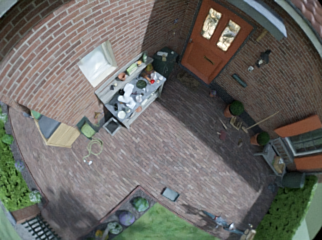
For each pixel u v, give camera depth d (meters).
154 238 2.209
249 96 2.480
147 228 2.310
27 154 2.625
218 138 3.059
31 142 2.755
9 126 2.773
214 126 3.146
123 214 2.275
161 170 2.799
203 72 3.285
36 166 2.562
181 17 2.070
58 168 2.640
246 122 3.164
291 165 2.186
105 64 1.864
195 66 3.334
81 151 2.825
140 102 2.326
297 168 1.817
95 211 2.393
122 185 2.655
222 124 3.145
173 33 2.384
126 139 2.973
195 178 2.758
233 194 2.607
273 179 2.669
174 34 2.474
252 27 1.334
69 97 1.456
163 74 2.813
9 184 1.579
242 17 1.294
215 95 3.414
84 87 1.591
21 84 0.712
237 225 2.263
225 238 2.136
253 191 2.596
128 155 2.869
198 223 2.377
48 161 2.659
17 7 0.235
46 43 0.709
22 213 1.366
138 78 2.470
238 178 2.742
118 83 2.056
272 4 0.655
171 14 1.774
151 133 3.040
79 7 0.695
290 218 1.097
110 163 2.791
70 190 2.499
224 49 2.218
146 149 2.927
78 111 1.826
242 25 1.461
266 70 1.657
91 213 2.363
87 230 2.170
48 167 2.610
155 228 2.316
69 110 1.619
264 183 2.651
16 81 0.641
